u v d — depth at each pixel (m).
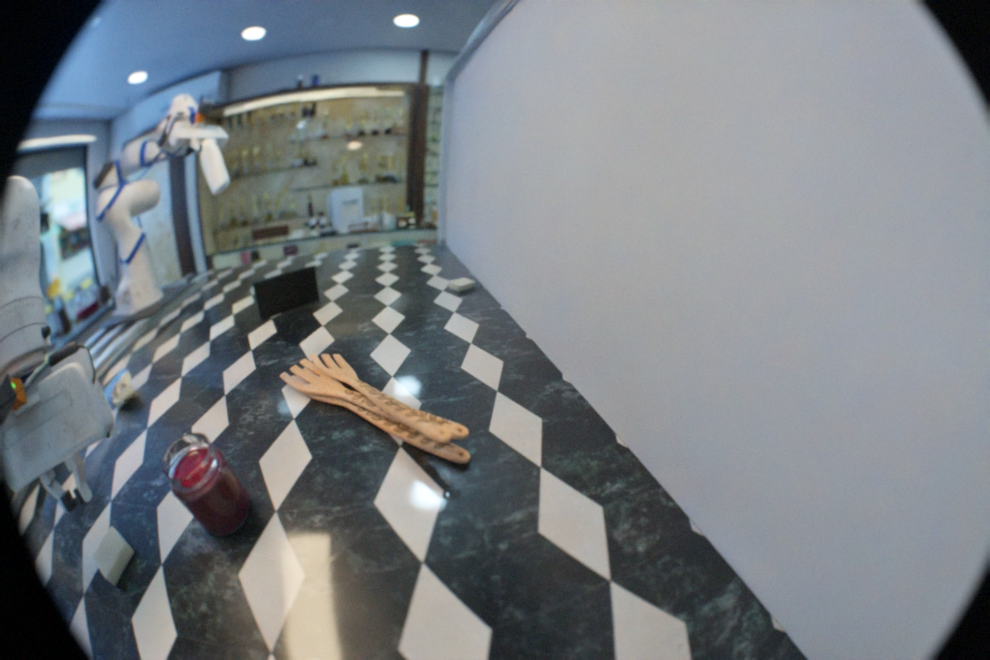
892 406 0.088
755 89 0.139
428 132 2.579
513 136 0.549
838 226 0.116
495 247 0.715
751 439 0.196
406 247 1.230
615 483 0.301
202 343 0.448
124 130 0.917
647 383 0.313
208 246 1.924
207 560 0.142
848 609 0.074
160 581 0.094
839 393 0.127
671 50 0.192
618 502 0.279
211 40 0.819
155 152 0.443
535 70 0.427
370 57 1.979
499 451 0.336
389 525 0.237
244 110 1.669
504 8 0.463
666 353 0.285
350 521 0.232
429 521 0.248
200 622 0.090
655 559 0.218
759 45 0.116
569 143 0.384
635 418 0.335
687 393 0.262
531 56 0.429
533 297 0.555
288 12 0.972
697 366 0.250
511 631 0.165
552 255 0.475
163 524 0.144
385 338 0.540
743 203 0.183
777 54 0.107
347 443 0.316
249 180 2.041
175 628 0.068
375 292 0.744
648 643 0.149
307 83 1.862
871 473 0.096
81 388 0.079
